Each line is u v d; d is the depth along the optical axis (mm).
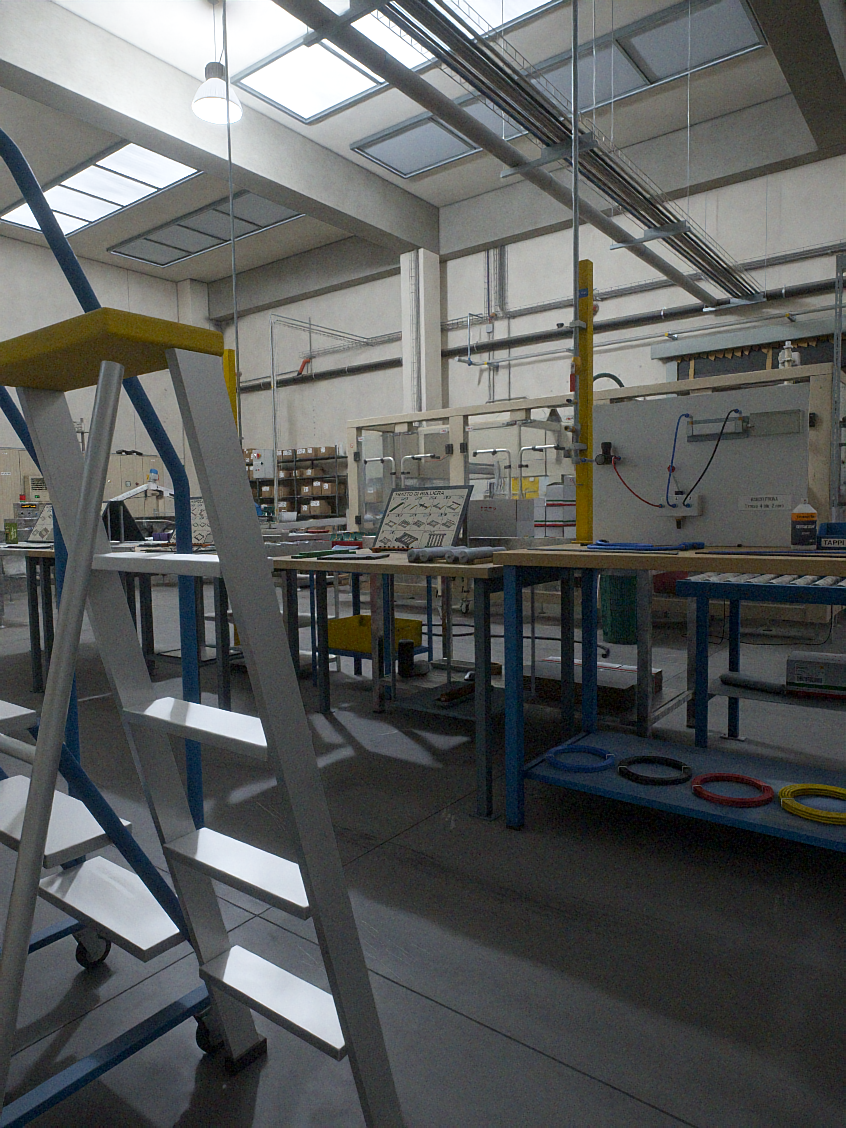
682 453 2468
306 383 14719
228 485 870
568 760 2497
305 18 3913
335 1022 1144
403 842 2304
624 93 8831
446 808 2560
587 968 1658
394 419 7818
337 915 1044
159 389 15512
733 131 9353
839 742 3182
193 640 1346
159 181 10960
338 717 3717
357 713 3784
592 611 2771
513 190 11285
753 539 2353
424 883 2049
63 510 1077
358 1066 1092
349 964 1068
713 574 3107
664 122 9565
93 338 762
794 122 8935
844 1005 1520
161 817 1223
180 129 8256
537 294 11518
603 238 10810
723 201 9782
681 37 7820
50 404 1057
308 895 1017
